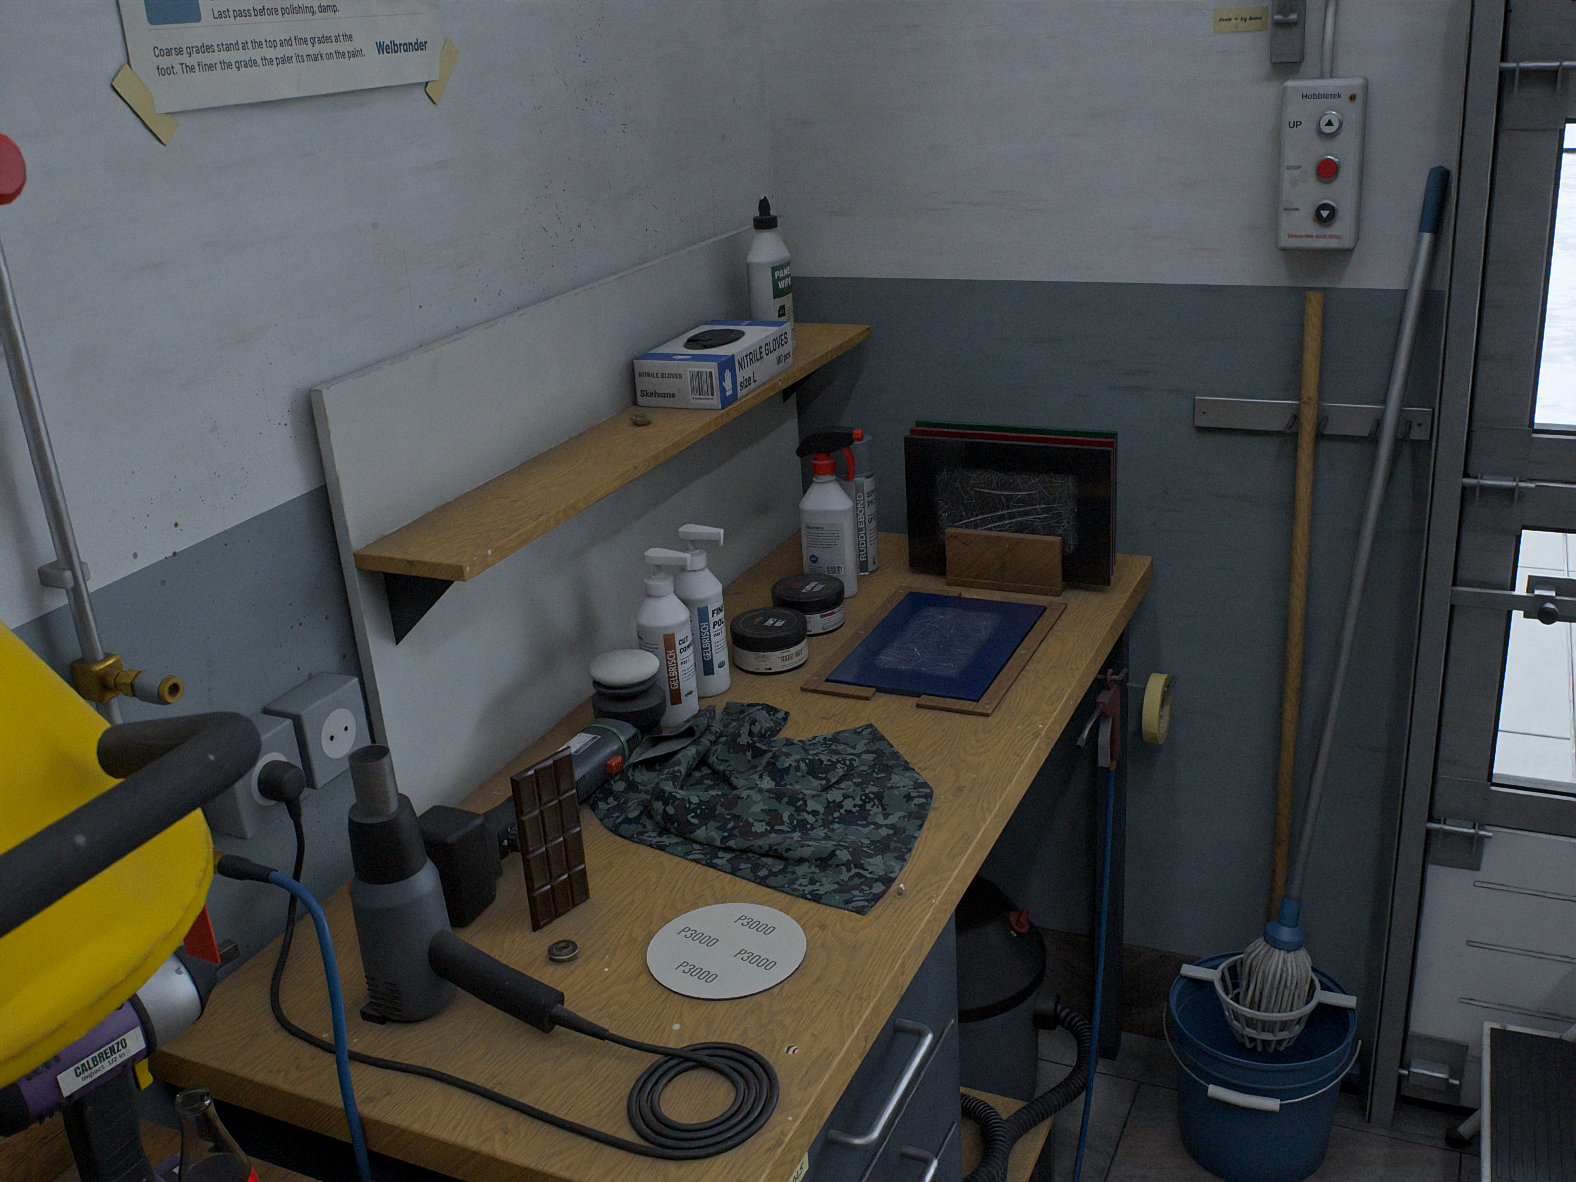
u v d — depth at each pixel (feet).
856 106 7.253
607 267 6.259
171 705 4.358
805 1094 3.948
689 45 6.685
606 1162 3.760
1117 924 7.988
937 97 7.073
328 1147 4.271
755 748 5.488
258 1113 4.359
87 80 3.879
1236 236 6.738
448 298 5.334
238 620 4.568
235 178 4.378
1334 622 7.198
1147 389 7.167
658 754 5.586
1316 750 7.108
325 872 5.036
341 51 4.678
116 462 4.095
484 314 5.533
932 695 6.043
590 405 6.066
